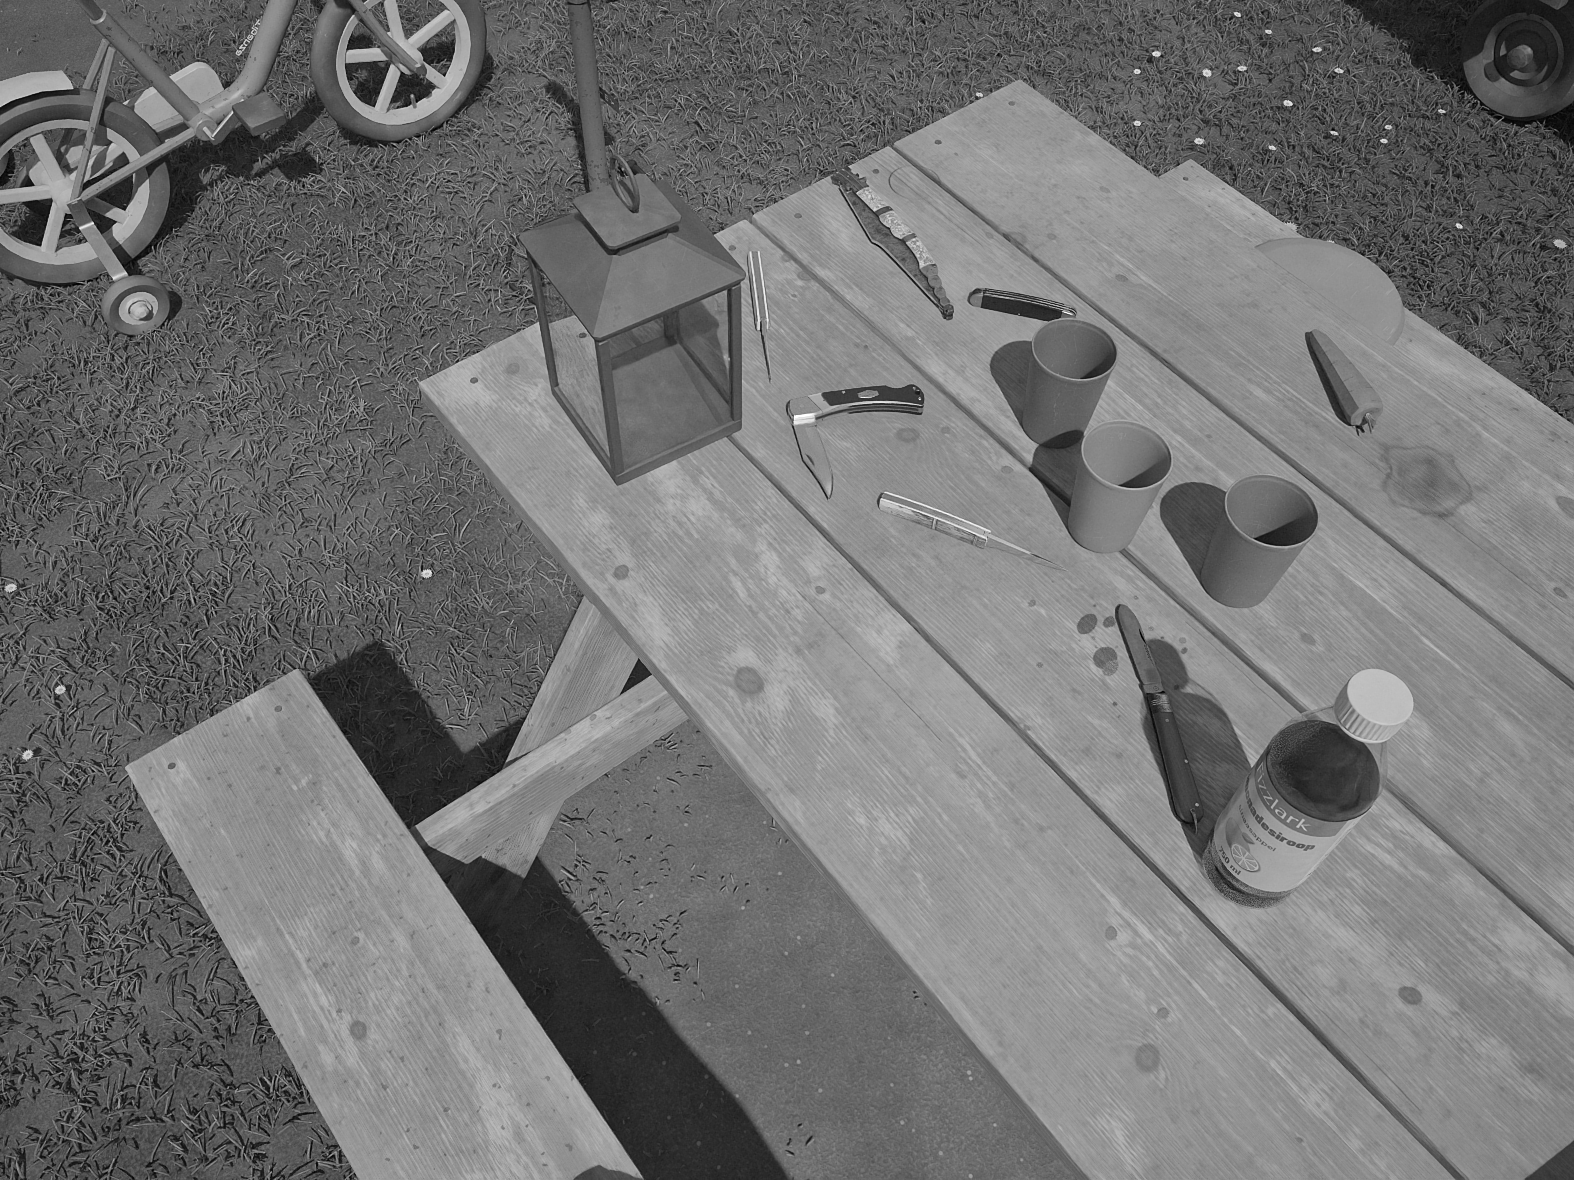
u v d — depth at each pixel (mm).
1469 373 1704
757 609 1126
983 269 1360
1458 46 2841
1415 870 1008
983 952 966
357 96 2695
